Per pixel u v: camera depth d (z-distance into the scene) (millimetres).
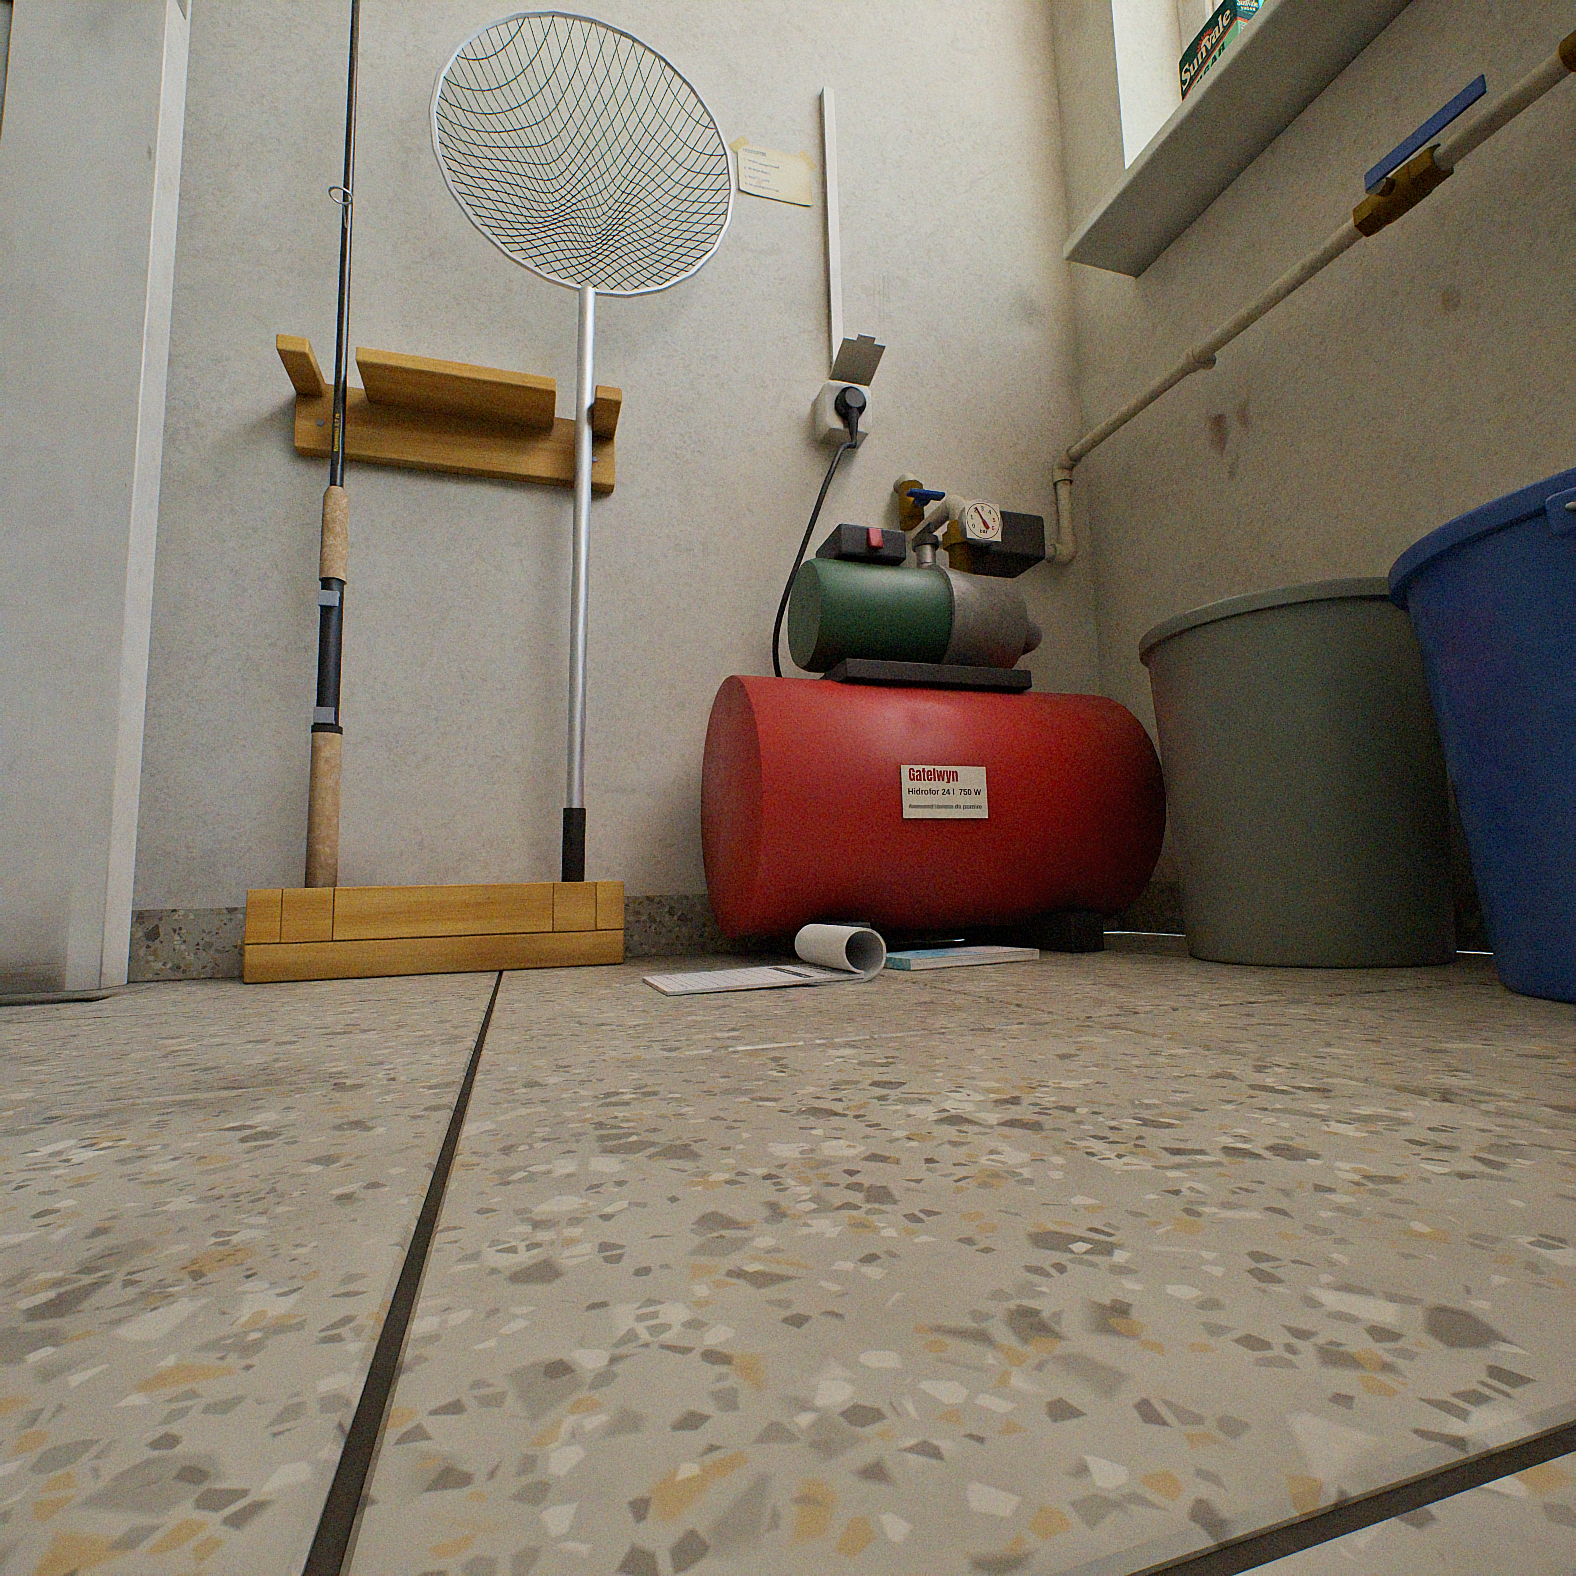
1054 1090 286
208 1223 188
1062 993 536
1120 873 867
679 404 1053
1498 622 451
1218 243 1008
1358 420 836
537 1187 205
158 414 727
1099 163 1221
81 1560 92
